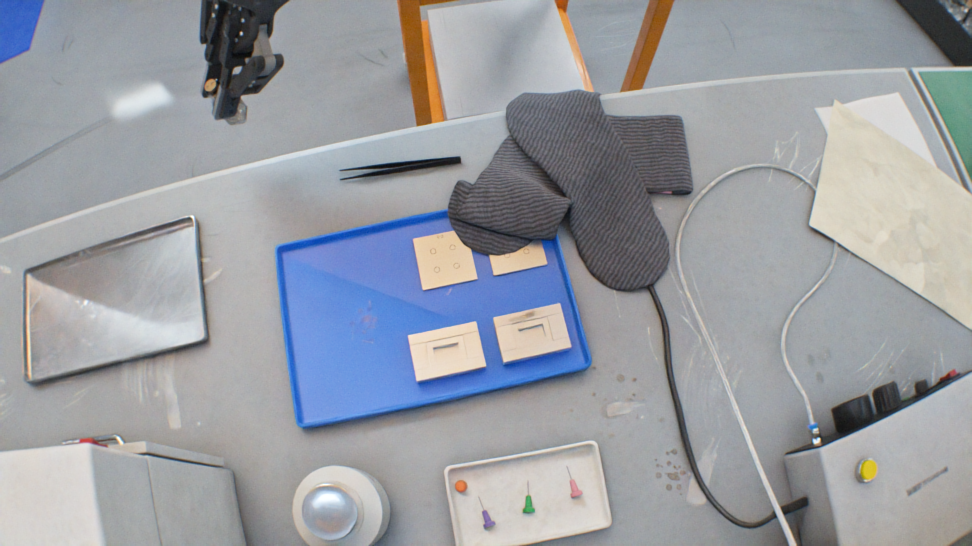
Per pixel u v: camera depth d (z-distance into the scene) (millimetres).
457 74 1222
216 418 517
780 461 513
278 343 543
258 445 511
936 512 416
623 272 565
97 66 1633
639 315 559
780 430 523
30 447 493
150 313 546
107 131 1546
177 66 1621
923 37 1775
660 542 489
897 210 604
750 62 1660
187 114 1561
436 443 517
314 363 535
